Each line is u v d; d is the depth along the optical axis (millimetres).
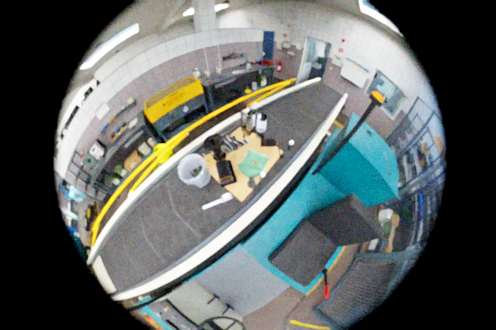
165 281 346
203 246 551
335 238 593
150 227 592
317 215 661
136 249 454
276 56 3341
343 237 526
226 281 772
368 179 640
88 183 711
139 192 681
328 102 1475
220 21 3072
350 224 451
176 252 529
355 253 1012
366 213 365
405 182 820
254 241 774
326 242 641
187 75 1846
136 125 1309
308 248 636
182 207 707
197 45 1457
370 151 619
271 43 3688
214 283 743
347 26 844
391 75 840
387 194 491
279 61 3437
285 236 788
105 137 1064
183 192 766
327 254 584
